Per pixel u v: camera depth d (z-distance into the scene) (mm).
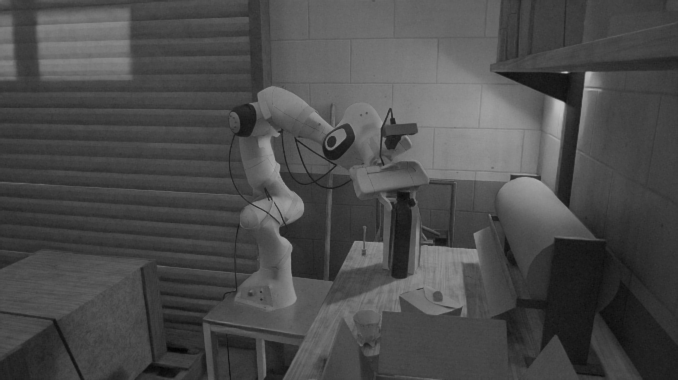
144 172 2429
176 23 2199
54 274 1974
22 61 2431
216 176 2348
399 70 2105
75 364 1580
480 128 2095
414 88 2111
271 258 1557
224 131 2275
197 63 2226
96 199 2519
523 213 1204
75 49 2343
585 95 1439
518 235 1138
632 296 1030
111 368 1892
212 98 2255
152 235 2505
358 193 1090
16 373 1421
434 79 2083
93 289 1837
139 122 2360
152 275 2121
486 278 1224
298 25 2147
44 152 2530
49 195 2578
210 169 2341
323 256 2418
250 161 1515
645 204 990
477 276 1447
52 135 2488
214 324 1513
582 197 1422
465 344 741
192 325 2589
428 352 742
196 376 2214
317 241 2404
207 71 2229
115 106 2380
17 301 1732
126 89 2343
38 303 1719
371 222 2316
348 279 1428
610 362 1005
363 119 1176
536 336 1110
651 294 940
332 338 1106
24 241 2705
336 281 1415
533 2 920
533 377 661
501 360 722
